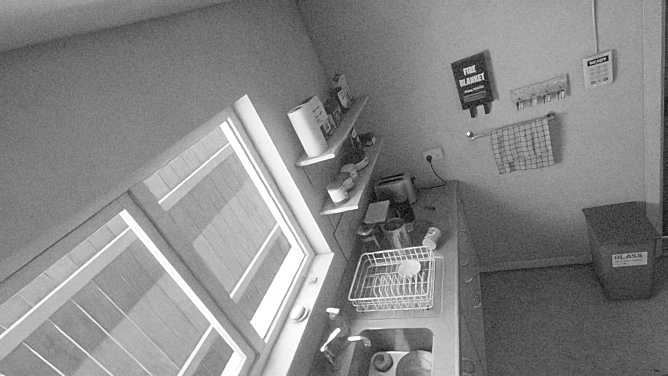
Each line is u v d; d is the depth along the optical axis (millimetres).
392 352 1664
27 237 712
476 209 2496
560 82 1898
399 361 1592
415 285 1617
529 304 2393
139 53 1036
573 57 1833
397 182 2309
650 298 2109
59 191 779
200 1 1187
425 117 2227
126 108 963
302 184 1721
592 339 2048
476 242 2655
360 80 2210
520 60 1907
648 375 1798
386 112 2280
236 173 3667
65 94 830
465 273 2036
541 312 2311
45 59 807
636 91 1840
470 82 2001
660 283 2159
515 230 2504
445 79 2068
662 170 2019
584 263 2486
